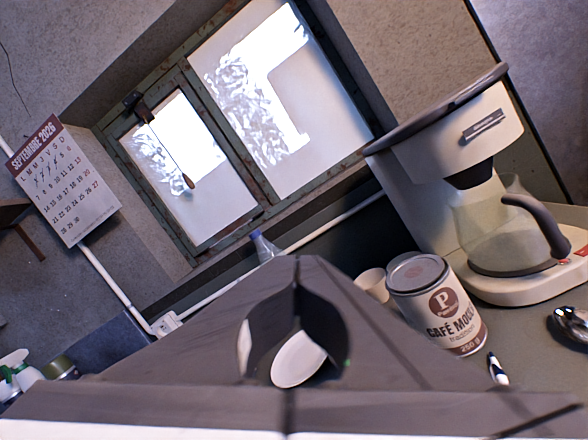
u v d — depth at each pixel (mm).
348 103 715
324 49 680
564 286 313
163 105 764
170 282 749
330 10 567
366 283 576
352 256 670
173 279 753
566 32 511
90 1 611
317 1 602
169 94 750
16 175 676
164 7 596
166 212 820
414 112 584
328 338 76
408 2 541
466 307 321
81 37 631
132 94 719
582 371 242
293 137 751
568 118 542
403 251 653
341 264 678
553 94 536
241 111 752
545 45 520
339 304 69
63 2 618
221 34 714
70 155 640
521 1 509
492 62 546
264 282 82
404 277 358
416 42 555
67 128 719
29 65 660
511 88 552
